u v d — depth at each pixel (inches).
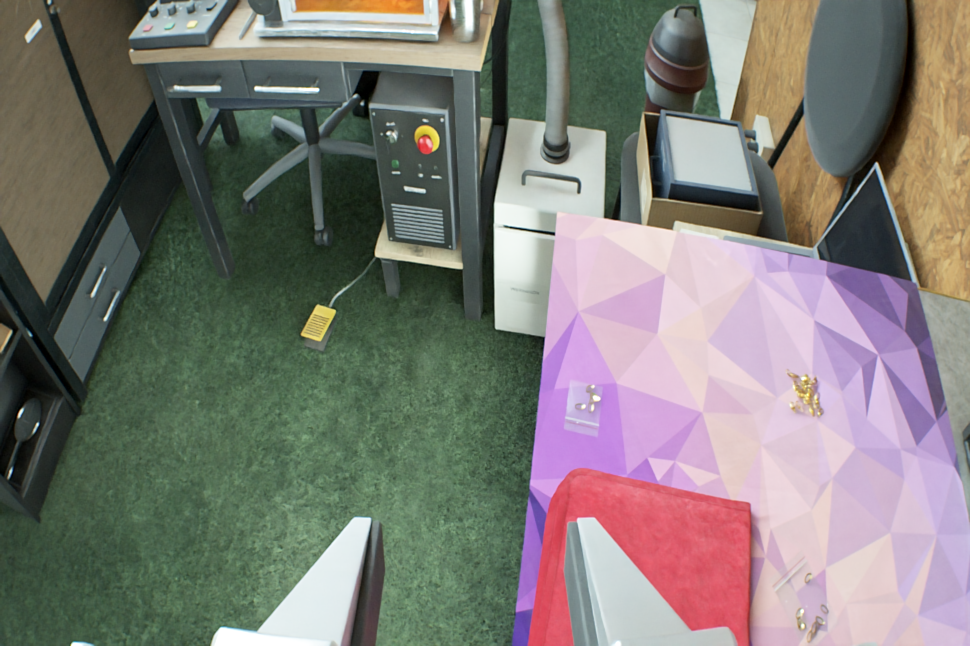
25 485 53.55
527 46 97.18
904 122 34.26
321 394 64.24
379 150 56.77
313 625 3.24
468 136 52.77
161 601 52.36
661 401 20.25
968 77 26.31
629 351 21.29
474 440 61.77
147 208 73.72
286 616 3.28
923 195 31.76
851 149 37.64
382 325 69.08
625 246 23.77
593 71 93.50
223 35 50.13
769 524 17.86
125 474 59.12
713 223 47.25
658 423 19.84
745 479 18.69
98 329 65.43
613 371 20.89
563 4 104.43
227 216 78.62
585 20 101.63
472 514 57.53
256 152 84.74
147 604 52.08
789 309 22.15
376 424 62.74
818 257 39.54
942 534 17.07
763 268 23.20
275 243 75.44
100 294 65.32
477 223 59.43
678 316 22.04
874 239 33.73
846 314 22.00
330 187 80.49
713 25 102.31
